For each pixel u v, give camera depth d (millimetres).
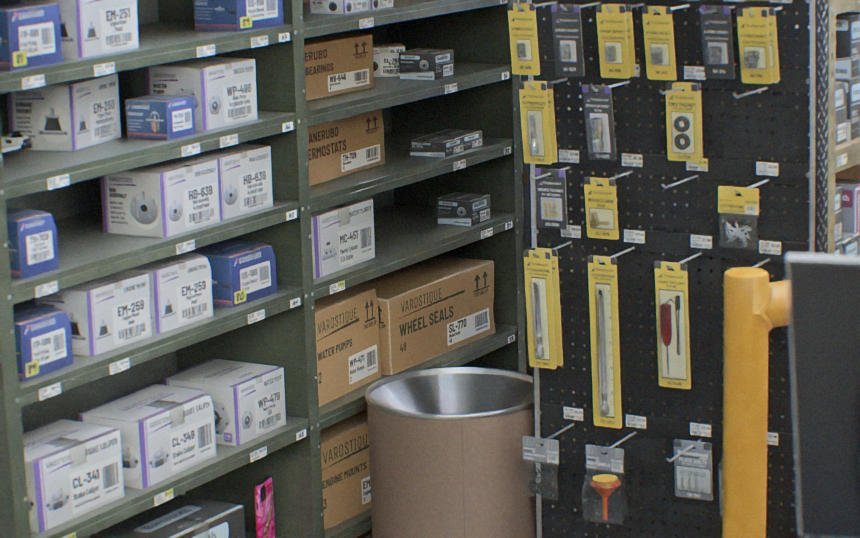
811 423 2135
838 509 2178
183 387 4227
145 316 3904
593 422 4216
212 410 4105
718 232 3996
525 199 5861
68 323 3708
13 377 3542
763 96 3893
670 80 3980
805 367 2103
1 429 3571
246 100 4126
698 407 4355
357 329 4585
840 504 2174
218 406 4191
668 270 4068
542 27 4106
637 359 4142
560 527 4311
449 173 5162
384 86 4641
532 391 4477
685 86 3896
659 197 4047
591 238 4137
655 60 3817
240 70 4099
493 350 5036
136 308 3880
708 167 3975
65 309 3791
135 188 3930
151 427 3932
